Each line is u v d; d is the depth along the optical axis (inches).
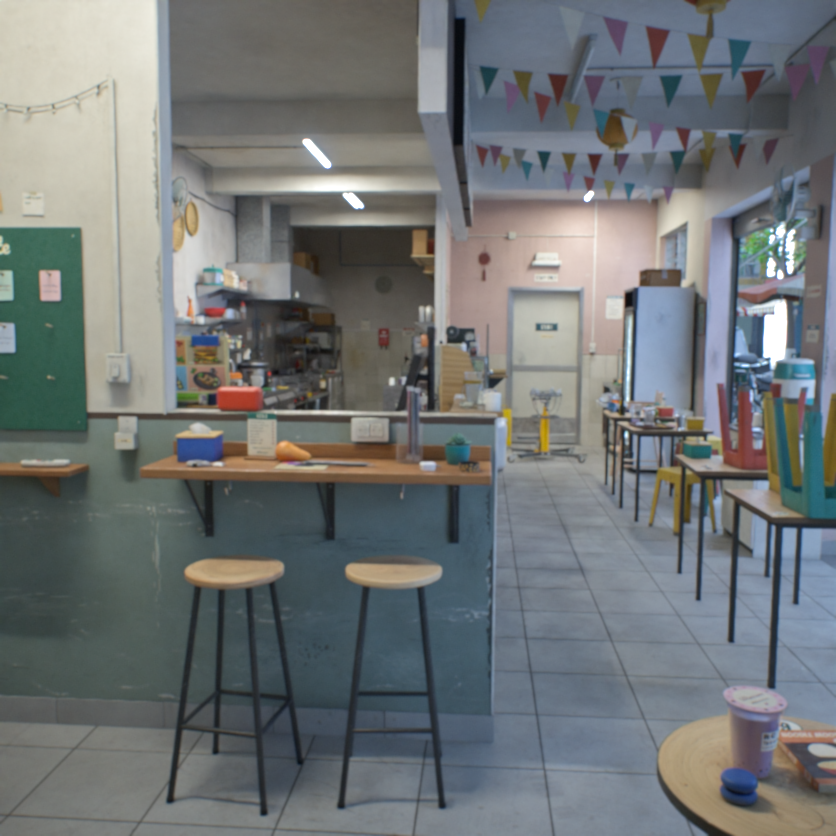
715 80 179.97
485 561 111.85
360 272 552.58
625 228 419.05
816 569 201.54
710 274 319.20
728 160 296.14
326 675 115.04
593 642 152.05
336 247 552.17
